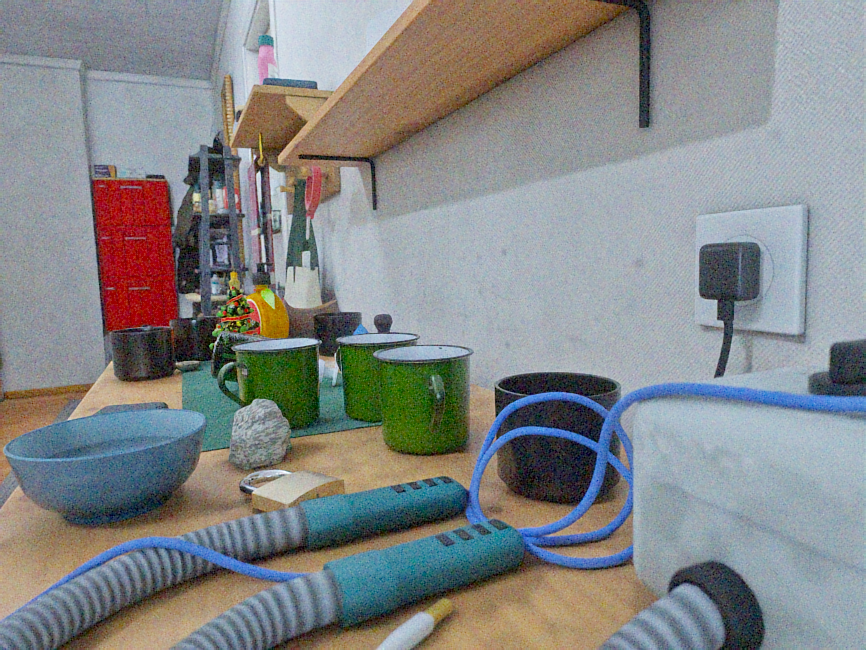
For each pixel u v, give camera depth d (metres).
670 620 0.208
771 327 0.398
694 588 0.217
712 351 0.454
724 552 0.223
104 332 4.655
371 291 1.257
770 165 0.400
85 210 4.449
